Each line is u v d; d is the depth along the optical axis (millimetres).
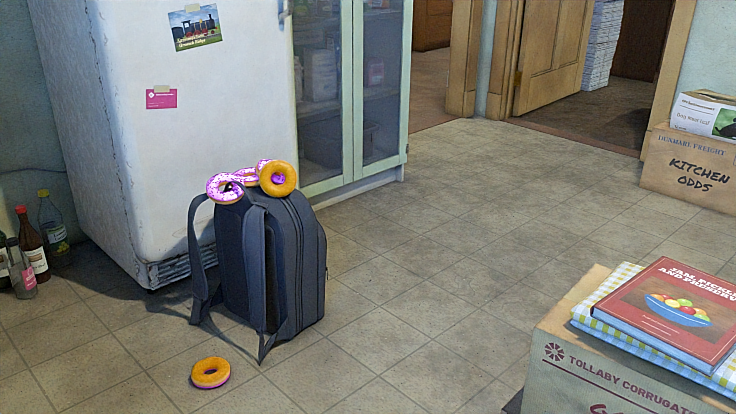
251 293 1612
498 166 3025
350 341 1761
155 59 1595
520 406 1157
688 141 2585
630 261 2195
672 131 2627
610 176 2924
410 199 2657
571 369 1011
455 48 3635
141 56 1566
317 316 1828
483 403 1542
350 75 2354
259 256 1559
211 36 1686
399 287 2022
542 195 2712
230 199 1593
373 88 2615
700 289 1014
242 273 1754
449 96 3782
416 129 3530
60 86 1851
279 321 1730
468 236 2353
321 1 2245
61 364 1657
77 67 1683
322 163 2414
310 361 1680
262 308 1601
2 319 1837
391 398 1554
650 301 980
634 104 4081
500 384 1605
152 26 1561
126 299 1941
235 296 1819
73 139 1918
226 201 1592
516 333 1804
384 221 2461
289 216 1620
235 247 1725
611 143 3359
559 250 2262
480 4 3495
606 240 2337
